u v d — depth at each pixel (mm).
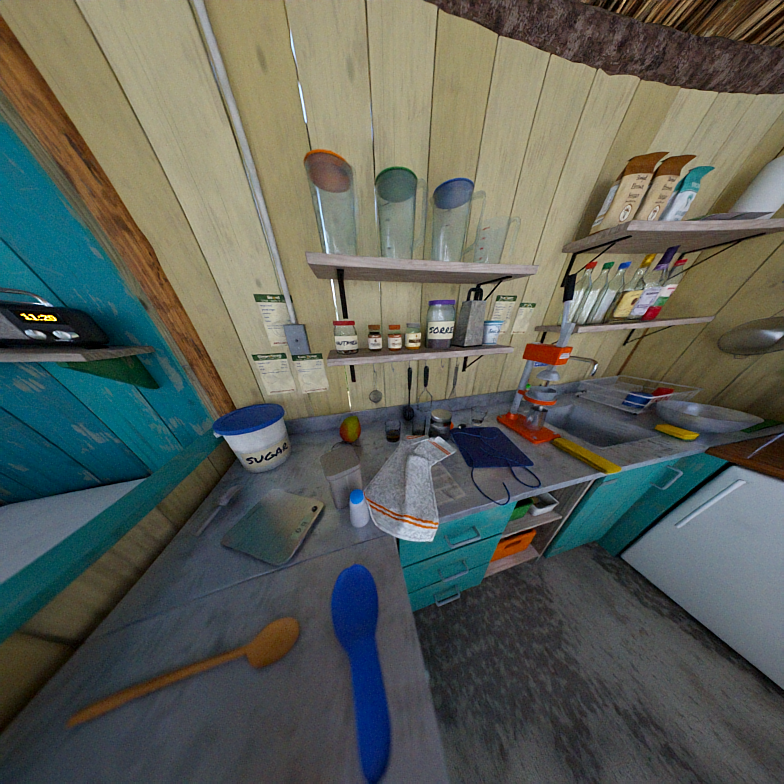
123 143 512
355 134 590
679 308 1212
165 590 424
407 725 286
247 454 666
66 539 412
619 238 797
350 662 318
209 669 334
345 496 563
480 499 600
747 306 1052
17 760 303
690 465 901
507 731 740
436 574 780
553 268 947
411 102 595
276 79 524
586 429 1179
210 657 337
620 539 1164
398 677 317
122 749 294
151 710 312
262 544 477
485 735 732
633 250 973
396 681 314
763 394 1043
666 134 834
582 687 820
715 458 848
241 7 486
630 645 919
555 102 691
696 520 913
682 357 1216
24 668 357
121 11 462
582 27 630
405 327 877
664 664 887
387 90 574
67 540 410
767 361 1027
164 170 536
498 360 1113
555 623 957
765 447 842
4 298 611
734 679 882
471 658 861
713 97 829
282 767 270
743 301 1059
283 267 672
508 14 580
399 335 739
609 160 810
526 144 712
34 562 382
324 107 557
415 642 346
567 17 612
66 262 602
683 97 798
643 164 742
